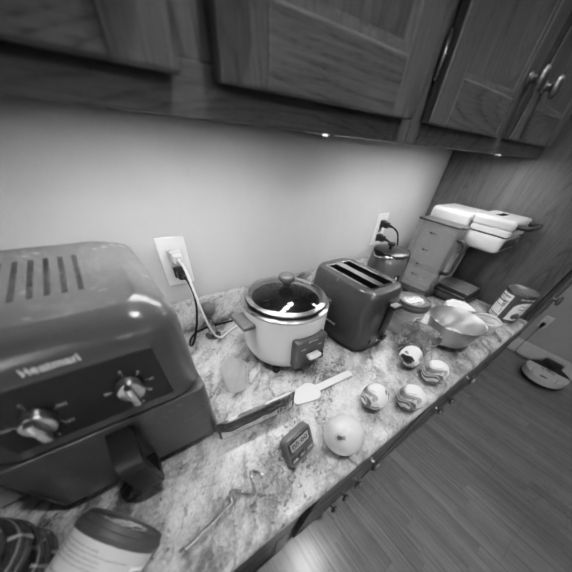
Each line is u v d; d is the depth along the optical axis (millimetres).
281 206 653
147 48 188
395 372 660
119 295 262
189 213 537
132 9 174
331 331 731
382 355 709
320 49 252
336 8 243
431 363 610
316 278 700
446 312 798
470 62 374
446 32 336
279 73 245
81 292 260
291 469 448
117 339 246
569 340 2010
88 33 170
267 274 772
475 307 977
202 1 201
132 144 420
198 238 581
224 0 195
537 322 2128
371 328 643
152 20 182
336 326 703
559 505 1325
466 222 828
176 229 542
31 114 344
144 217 494
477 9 322
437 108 386
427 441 1549
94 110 373
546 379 1948
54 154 378
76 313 233
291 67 247
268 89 249
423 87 369
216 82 236
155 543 307
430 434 1589
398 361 695
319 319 538
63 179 399
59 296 251
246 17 208
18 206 390
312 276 873
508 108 489
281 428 508
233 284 721
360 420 538
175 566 337
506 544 1172
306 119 303
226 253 646
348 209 797
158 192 482
